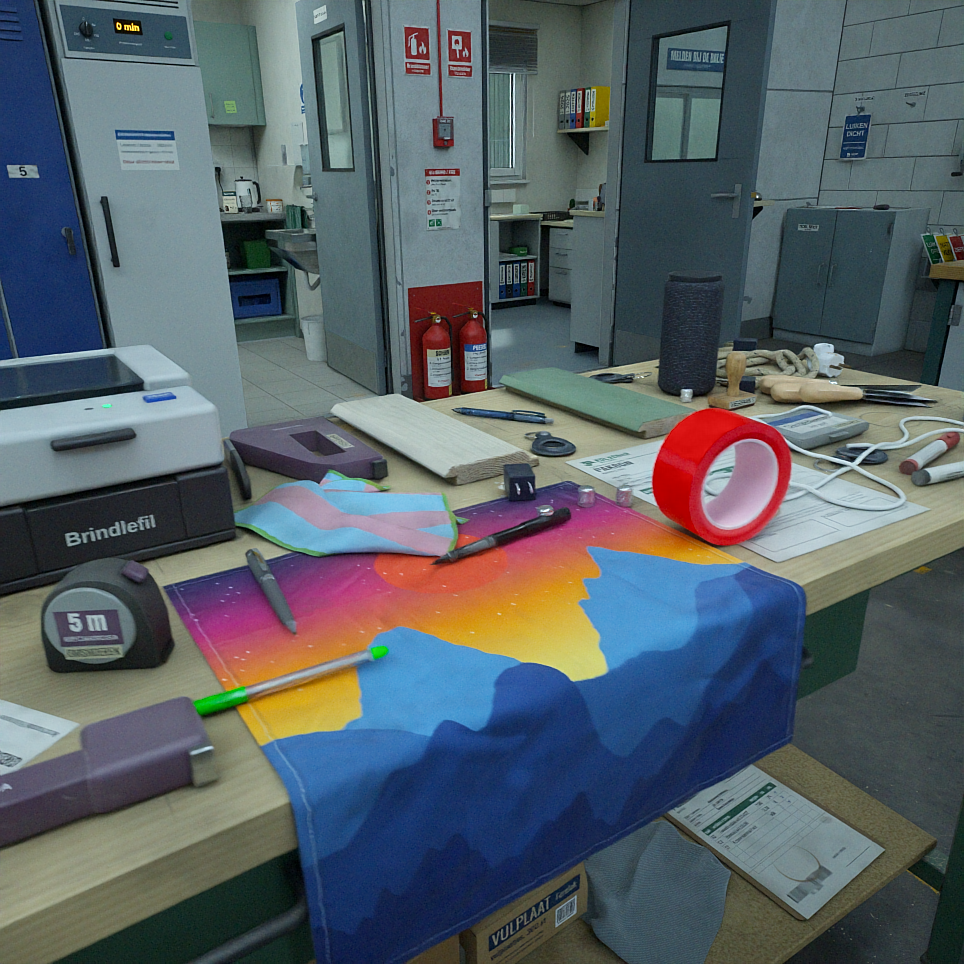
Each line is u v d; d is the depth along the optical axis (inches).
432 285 172.71
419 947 20.67
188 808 17.02
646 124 179.70
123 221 118.36
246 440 36.51
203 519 28.22
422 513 30.21
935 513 30.57
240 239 239.22
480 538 28.89
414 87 157.94
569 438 39.52
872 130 214.77
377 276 172.76
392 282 169.17
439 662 21.70
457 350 180.57
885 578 28.68
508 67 283.46
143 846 16.11
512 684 20.66
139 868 15.87
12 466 24.62
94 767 16.62
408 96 157.81
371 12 153.44
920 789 67.01
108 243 118.16
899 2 203.38
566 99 291.46
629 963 44.05
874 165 216.12
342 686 20.76
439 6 155.39
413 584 25.77
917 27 201.06
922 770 69.06
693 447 26.82
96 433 25.56
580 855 23.17
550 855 22.41
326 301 201.37
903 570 29.21
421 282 171.09
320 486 31.79
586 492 31.05
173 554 28.17
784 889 48.35
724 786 56.18
